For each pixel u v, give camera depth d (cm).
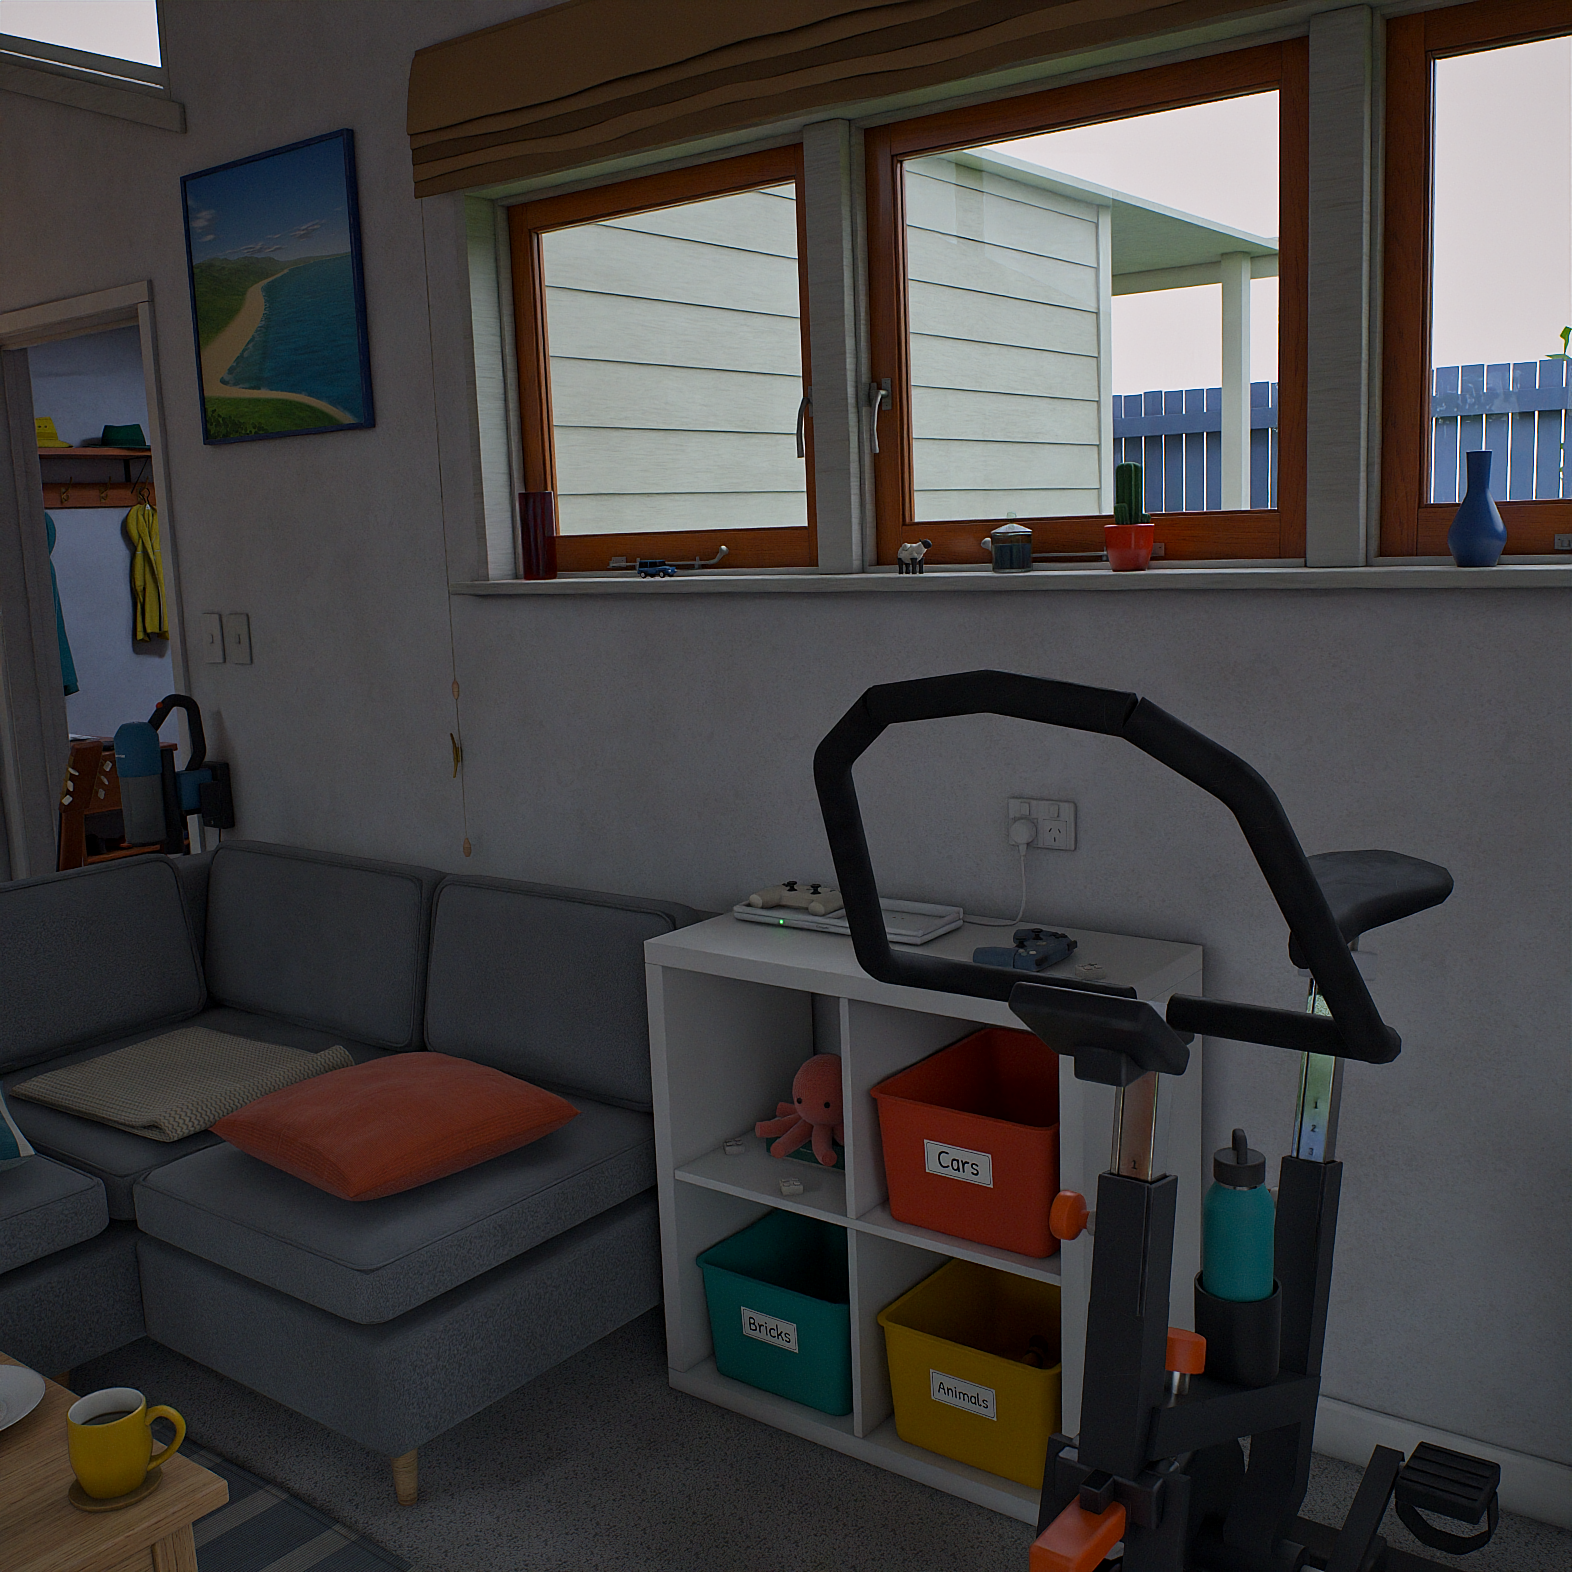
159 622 659.3
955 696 111.8
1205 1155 246.4
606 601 304.3
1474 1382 226.1
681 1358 265.0
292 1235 234.3
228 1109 275.7
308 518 354.8
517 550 327.1
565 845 321.3
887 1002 228.0
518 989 288.9
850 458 271.6
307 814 371.8
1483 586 204.2
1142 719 105.2
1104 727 106.4
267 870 333.6
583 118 281.6
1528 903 212.0
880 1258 244.4
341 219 331.0
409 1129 240.9
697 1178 256.7
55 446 602.0
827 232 267.2
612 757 309.6
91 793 348.1
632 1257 265.2
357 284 330.3
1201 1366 145.8
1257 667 229.6
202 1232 245.1
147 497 654.8
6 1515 166.6
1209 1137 245.5
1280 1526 167.4
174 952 333.8
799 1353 251.7
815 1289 287.2
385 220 325.1
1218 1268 156.5
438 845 345.0
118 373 647.6
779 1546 224.4
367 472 340.4
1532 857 210.8
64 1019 313.7
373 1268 223.8
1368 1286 233.6
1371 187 216.9
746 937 254.9
